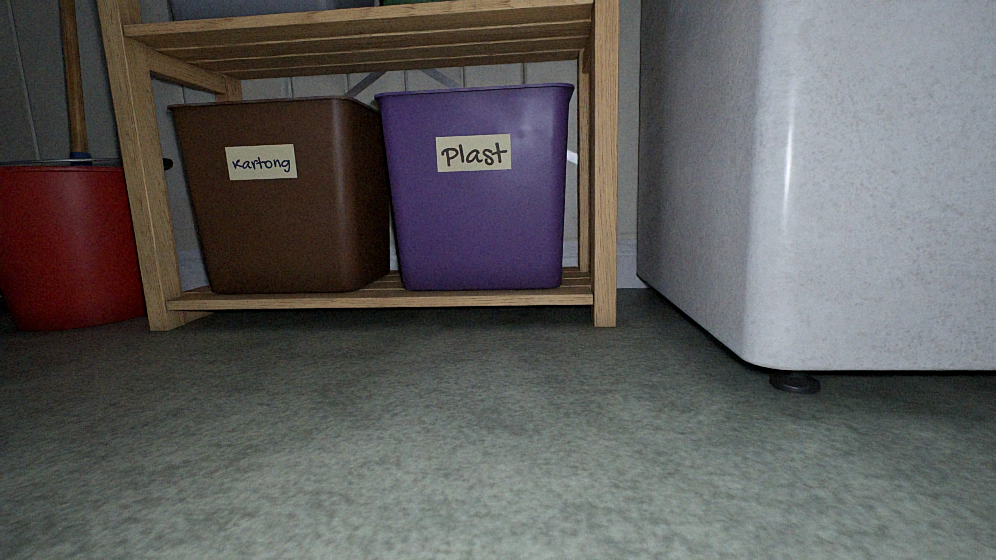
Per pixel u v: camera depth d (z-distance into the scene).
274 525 0.300
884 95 0.367
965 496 0.304
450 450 0.381
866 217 0.383
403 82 0.971
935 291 0.388
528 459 0.364
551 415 0.435
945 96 0.363
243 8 0.711
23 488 0.349
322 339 0.698
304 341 0.691
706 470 0.342
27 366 0.623
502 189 0.717
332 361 0.601
